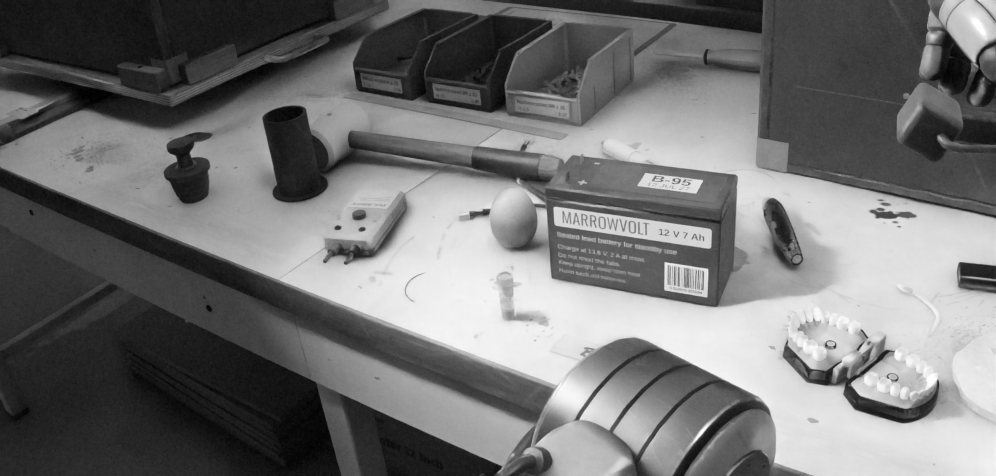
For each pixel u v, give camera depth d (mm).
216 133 1167
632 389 372
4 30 1401
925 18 765
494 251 841
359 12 1398
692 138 1020
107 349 2121
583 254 762
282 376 1764
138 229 954
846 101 848
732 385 378
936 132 287
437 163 1020
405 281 809
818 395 626
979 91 431
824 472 560
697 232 703
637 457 352
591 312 742
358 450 960
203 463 1746
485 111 1140
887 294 723
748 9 1364
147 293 1047
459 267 822
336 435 964
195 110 1253
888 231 808
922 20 767
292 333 878
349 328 789
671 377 375
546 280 791
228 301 928
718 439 347
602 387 377
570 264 774
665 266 732
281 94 1273
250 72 1377
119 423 1871
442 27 1321
